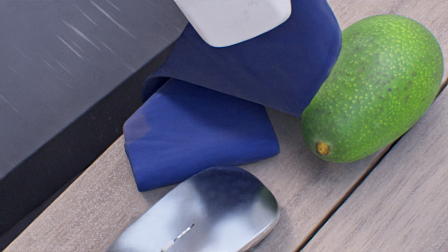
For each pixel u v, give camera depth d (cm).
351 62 65.0
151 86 75.8
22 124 131.8
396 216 67.0
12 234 135.7
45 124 131.6
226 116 70.5
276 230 66.9
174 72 69.4
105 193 68.8
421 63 65.2
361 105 64.4
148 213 65.6
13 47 137.7
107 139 139.7
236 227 64.8
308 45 61.7
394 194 67.7
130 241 64.7
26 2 141.3
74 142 134.6
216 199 65.8
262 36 62.2
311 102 65.9
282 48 62.4
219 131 69.5
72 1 141.0
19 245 67.3
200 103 71.4
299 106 65.9
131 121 71.3
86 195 68.8
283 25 60.8
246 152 68.3
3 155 129.7
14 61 136.6
